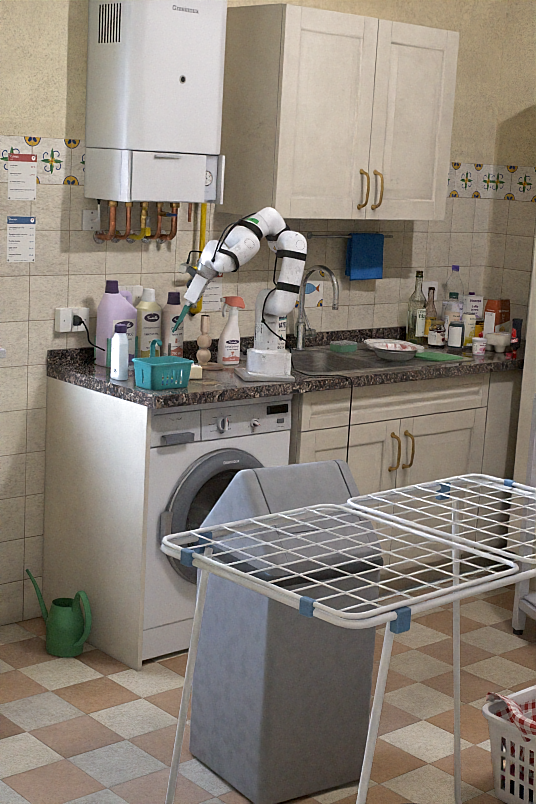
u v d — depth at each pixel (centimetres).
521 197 556.2
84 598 407.1
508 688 408.9
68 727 363.7
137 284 449.5
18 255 415.8
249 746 324.1
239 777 329.0
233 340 449.6
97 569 417.6
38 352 427.5
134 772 339.6
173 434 399.7
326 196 458.2
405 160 481.1
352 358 480.6
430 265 550.5
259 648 317.4
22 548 437.1
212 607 334.9
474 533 509.2
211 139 427.2
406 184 483.8
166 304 450.9
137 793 328.6
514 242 561.1
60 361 431.7
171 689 393.6
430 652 435.0
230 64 453.1
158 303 457.1
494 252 569.8
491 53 552.8
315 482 329.6
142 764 344.2
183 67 414.5
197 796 328.8
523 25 548.2
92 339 441.0
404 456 472.5
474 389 493.1
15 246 414.5
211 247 408.8
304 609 215.2
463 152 552.1
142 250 448.4
